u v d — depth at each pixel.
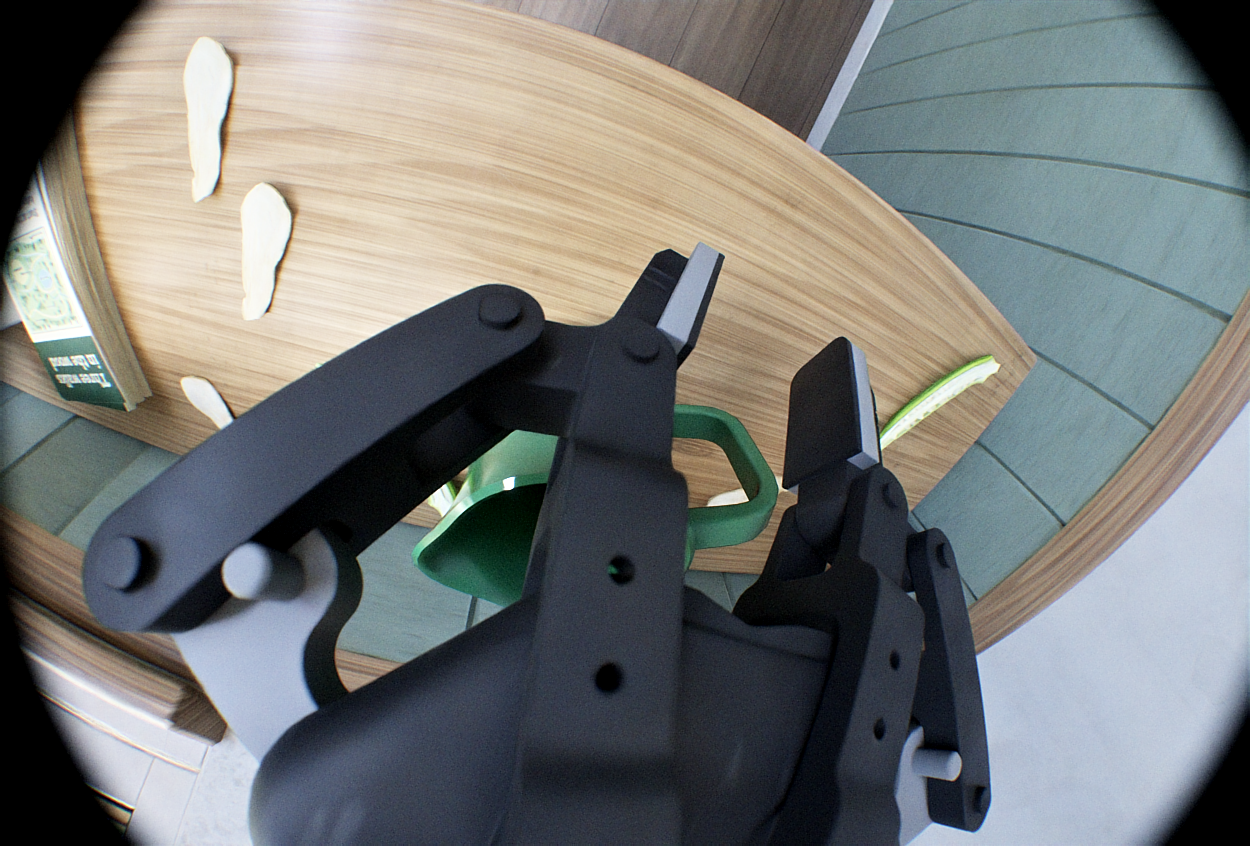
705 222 0.149
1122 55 0.126
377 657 0.168
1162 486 0.140
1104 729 0.126
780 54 0.601
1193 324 0.123
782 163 0.135
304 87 0.085
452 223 0.134
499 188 0.129
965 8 0.297
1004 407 0.287
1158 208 0.139
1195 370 0.123
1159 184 0.133
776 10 0.535
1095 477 0.193
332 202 0.116
